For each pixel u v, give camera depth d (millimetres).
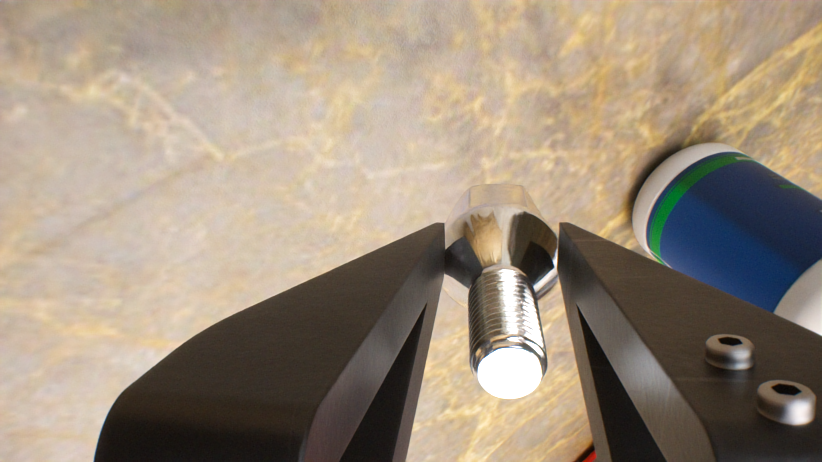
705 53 242
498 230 142
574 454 355
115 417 76
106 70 160
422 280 126
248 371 83
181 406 76
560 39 212
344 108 192
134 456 74
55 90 158
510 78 211
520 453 331
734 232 229
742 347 81
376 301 103
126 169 174
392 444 114
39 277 180
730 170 243
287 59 177
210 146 180
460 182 225
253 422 74
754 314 95
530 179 238
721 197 237
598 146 244
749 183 237
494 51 203
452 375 277
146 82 165
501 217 143
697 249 238
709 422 71
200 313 207
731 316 94
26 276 178
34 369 193
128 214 181
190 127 175
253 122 182
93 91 161
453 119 210
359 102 193
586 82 226
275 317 97
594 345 123
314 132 191
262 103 180
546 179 241
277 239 205
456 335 265
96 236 180
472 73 204
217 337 91
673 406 79
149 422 75
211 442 74
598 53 221
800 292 209
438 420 289
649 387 88
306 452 73
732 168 244
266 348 88
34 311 184
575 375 317
